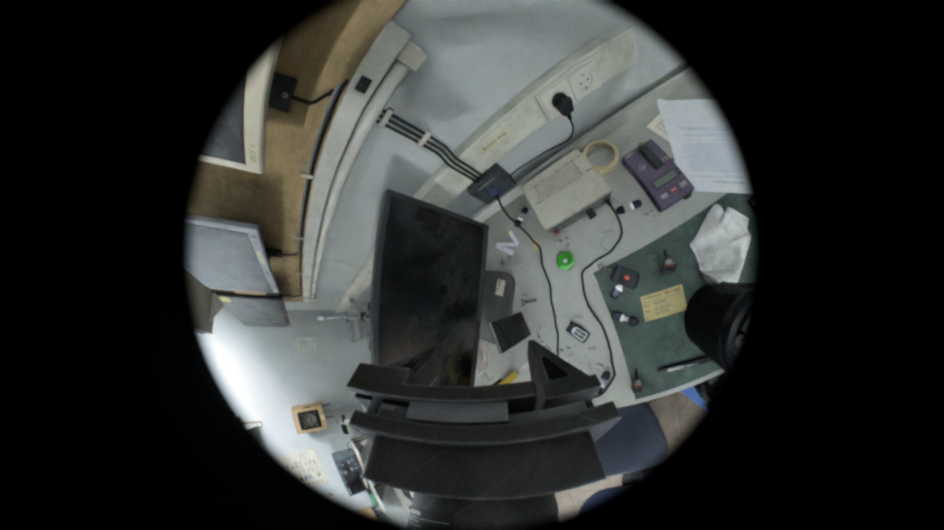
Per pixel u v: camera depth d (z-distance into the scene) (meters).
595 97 0.299
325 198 0.299
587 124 0.377
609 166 0.359
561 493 0.655
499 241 0.589
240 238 0.179
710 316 0.138
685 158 0.237
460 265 0.422
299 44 0.091
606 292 0.361
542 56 0.212
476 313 0.468
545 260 0.480
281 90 0.127
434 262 0.364
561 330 0.421
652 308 0.282
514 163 0.471
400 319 0.303
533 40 0.184
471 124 0.332
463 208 0.602
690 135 0.218
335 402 0.892
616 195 0.366
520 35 0.175
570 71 0.214
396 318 0.297
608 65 0.199
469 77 0.238
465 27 0.157
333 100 0.184
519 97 0.278
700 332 0.156
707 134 0.183
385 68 0.151
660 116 0.267
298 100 0.154
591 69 0.204
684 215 0.249
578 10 0.123
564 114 0.276
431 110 0.281
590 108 0.329
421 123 0.300
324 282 0.773
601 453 0.416
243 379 0.495
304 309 1.063
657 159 0.263
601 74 0.220
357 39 0.123
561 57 0.213
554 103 0.267
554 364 0.089
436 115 0.294
